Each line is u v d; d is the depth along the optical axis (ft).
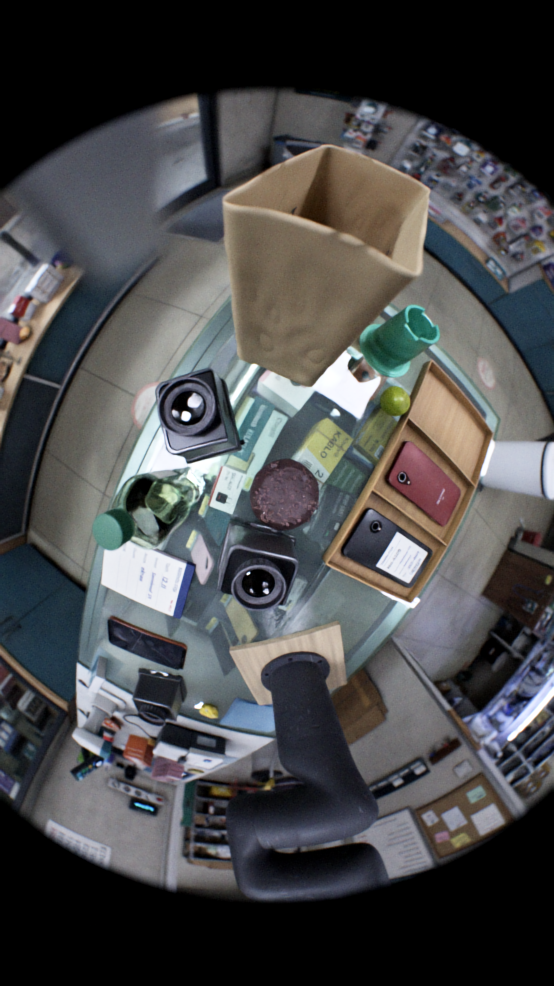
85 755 0.749
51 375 2.779
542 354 3.114
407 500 1.069
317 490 0.989
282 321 0.534
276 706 0.855
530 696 2.425
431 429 1.025
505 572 4.735
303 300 0.416
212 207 2.870
